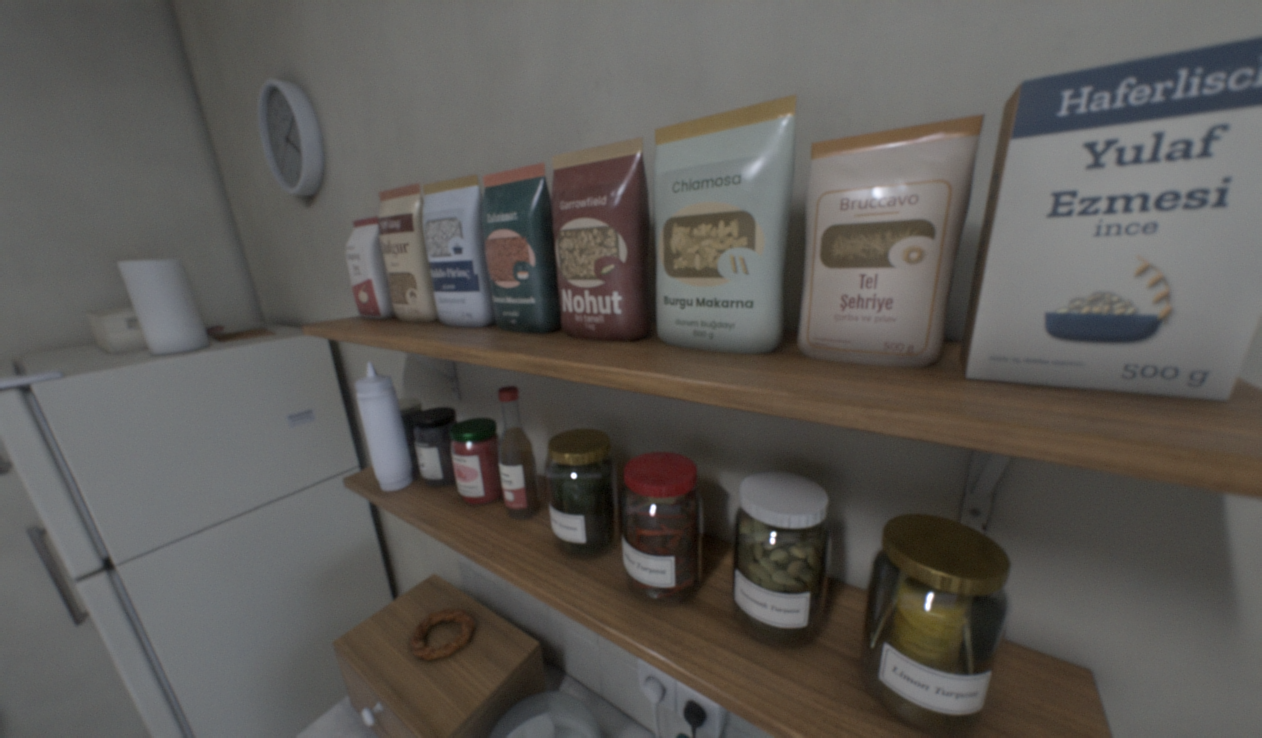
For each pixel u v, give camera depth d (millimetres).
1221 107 248
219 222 1585
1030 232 303
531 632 1142
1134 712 460
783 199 407
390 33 848
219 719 1225
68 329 1341
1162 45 339
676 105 568
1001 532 486
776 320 440
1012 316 320
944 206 338
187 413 1090
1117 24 349
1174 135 259
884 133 361
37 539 1272
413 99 861
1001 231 311
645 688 830
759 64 501
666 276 490
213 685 1204
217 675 1208
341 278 1240
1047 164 290
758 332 444
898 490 536
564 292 574
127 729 1563
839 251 384
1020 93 288
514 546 720
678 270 476
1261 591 385
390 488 913
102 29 1319
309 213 1248
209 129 1516
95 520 990
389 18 839
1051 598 475
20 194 1241
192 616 1149
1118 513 426
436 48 788
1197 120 253
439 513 825
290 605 1333
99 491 988
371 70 913
